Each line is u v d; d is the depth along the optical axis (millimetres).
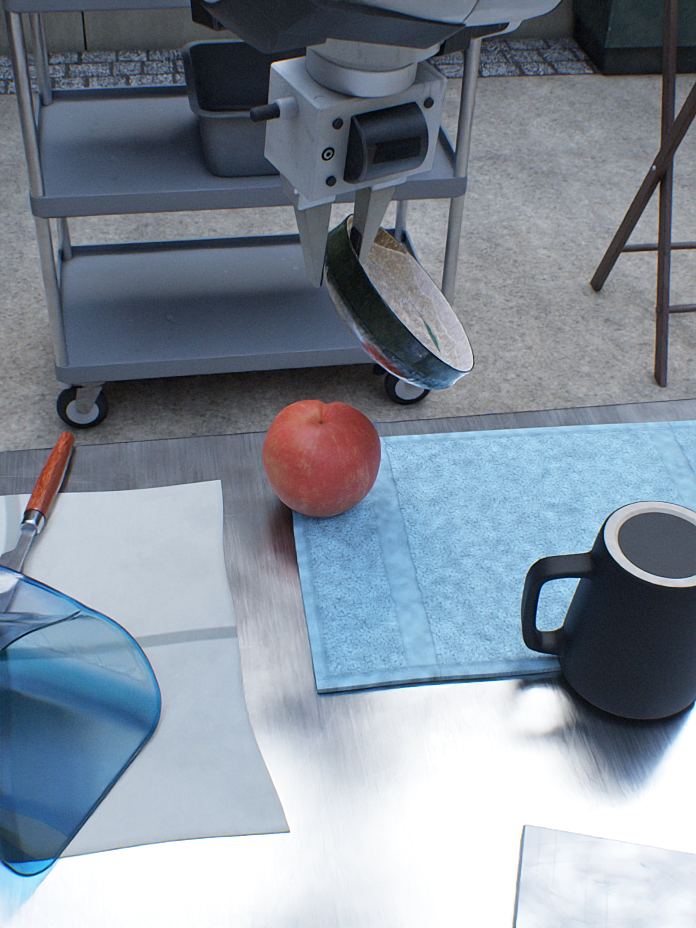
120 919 624
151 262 2539
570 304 2749
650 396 2491
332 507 827
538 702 744
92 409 2307
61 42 3742
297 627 784
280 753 708
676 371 2563
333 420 823
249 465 906
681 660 701
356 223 745
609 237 2992
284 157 677
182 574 815
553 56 3876
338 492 816
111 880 641
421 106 667
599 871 643
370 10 479
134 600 796
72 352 2281
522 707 740
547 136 3424
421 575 818
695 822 681
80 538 839
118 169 2113
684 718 738
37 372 2480
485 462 911
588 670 726
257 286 2481
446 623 785
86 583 806
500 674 756
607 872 643
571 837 658
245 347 2313
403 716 732
